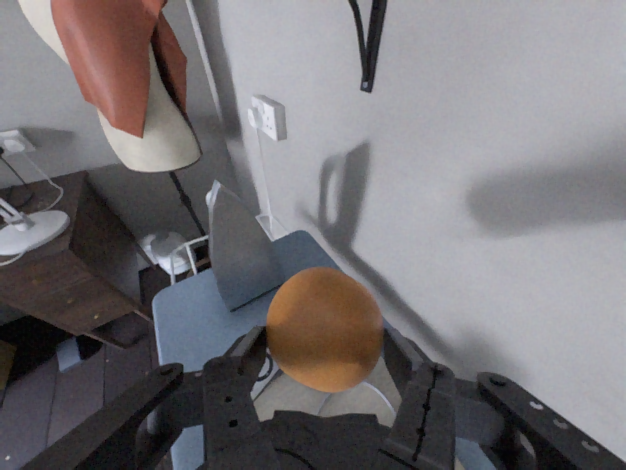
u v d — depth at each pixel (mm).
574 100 160
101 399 1002
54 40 560
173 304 419
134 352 1146
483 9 182
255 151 889
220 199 238
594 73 148
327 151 458
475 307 301
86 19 515
